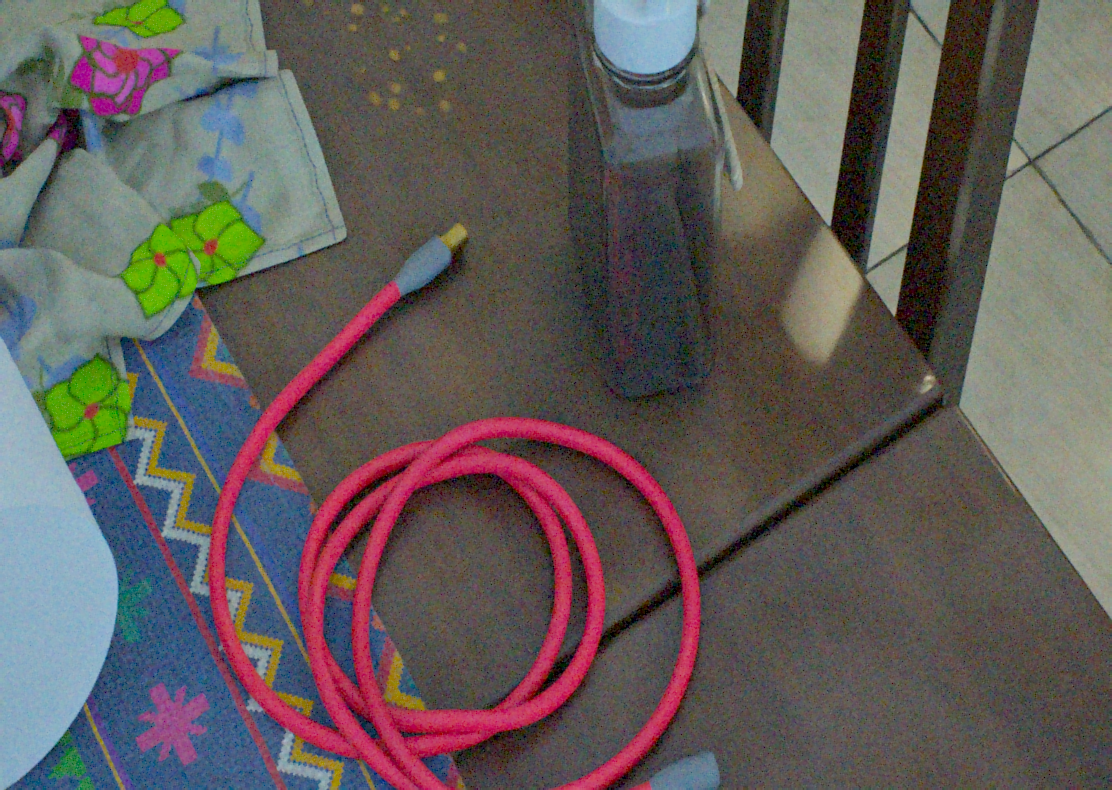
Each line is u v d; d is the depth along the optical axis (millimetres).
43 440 1023
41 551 1000
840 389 1152
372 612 1098
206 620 1100
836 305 1176
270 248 1205
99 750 1070
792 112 2284
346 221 1213
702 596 1099
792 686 1075
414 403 1157
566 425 1139
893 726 1063
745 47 1368
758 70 1363
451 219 1211
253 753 1066
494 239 1204
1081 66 2301
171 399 1160
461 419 1152
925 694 1070
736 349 1165
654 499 1118
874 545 1109
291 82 1228
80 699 1061
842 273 1185
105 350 1175
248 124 1222
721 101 1105
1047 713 1062
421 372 1166
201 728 1074
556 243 1201
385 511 1114
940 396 1151
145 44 1250
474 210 1213
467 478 1135
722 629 1090
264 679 1084
